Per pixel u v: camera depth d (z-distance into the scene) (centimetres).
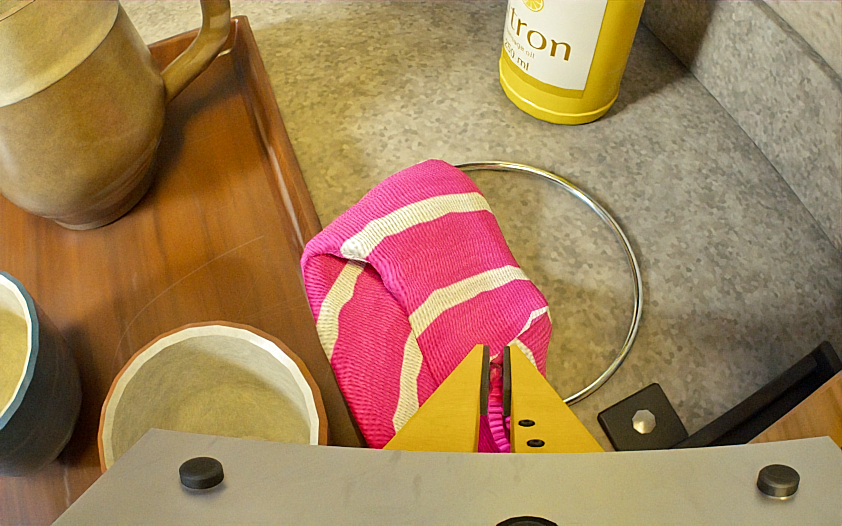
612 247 27.7
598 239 27.9
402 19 35.5
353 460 8.4
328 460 8.4
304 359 23.8
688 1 31.7
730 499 6.8
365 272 24.1
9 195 22.2
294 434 21.0
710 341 25.4
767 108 29.4
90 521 6.5
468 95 32.3
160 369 18.1
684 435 22.8
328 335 21.2
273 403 21.1
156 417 19.1
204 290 25.2
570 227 28.2
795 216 29.1
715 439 21.6
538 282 26.7
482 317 24.4
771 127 29.7
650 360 24.9
